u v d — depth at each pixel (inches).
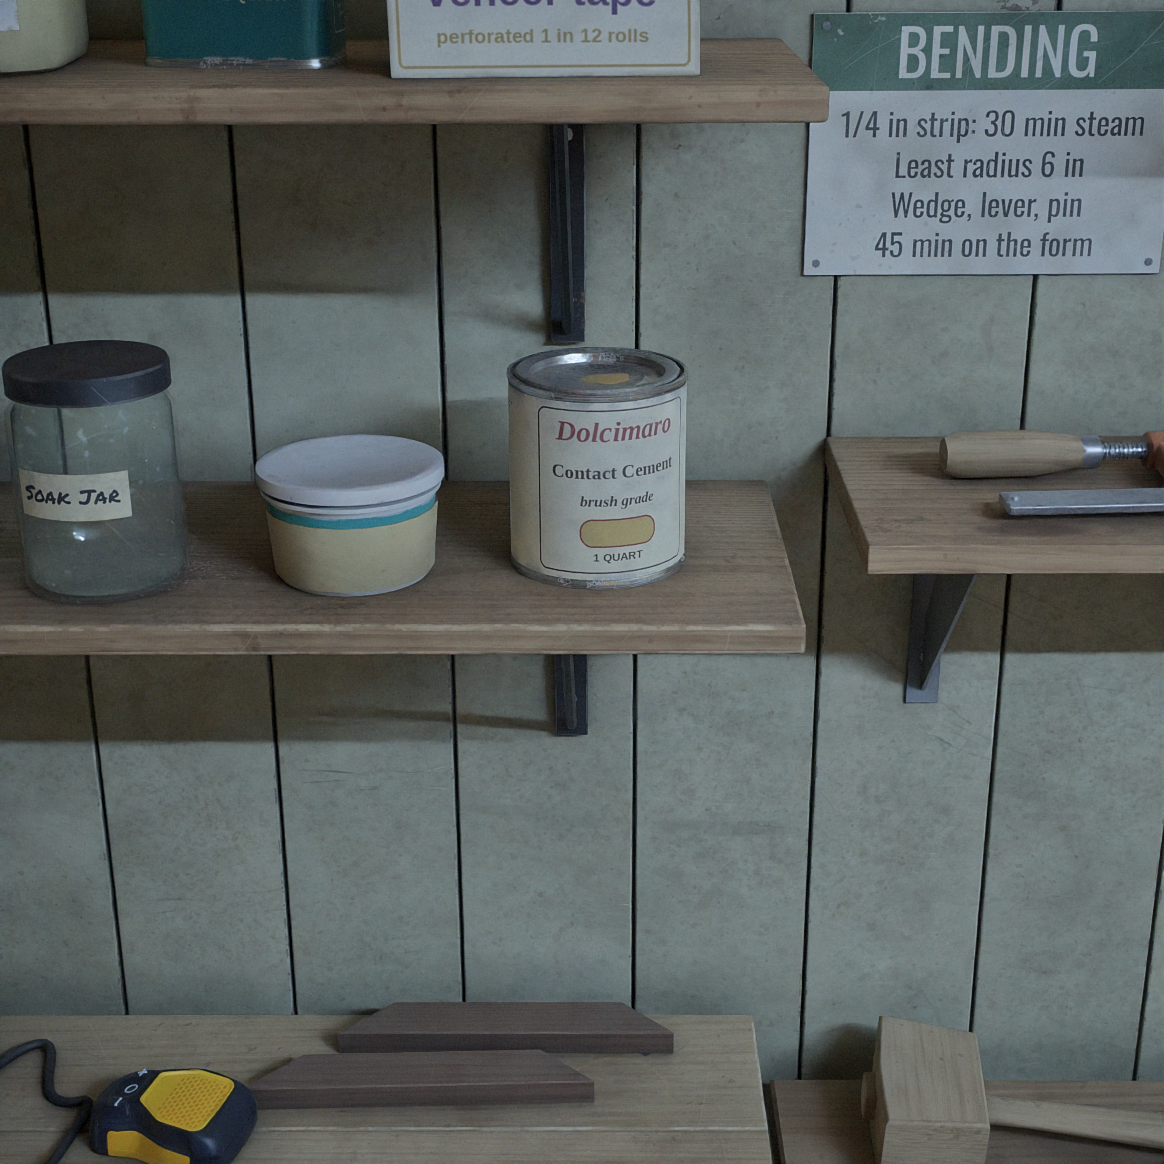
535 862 55.69
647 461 42.51
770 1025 57.80
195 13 39.97
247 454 51.02
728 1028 55.48
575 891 56.06
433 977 57.23
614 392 41.75
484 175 48.13
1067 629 52.77
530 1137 50.81
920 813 54.99
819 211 48.28
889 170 47.88
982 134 47.53
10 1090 52.90
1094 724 53.88
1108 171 47.86
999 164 47.81
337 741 54.25
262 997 57.57
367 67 40.44
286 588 43.45
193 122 37.27
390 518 42.34
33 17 38.54
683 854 55.57
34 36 38.65
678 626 41.29
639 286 49.23
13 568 44.76
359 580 42.66
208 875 55.97
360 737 54.19
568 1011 55.06
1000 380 50.08
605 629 41.30
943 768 54.43
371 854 55.64
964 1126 51.41
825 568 52.15
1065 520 44.15
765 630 41.27
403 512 42.52
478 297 49.32
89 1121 50.64
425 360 49.98
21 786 54.85
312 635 41.39
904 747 54.19
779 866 55.69
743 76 38.47
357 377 50.17
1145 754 54.23
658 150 47.87
